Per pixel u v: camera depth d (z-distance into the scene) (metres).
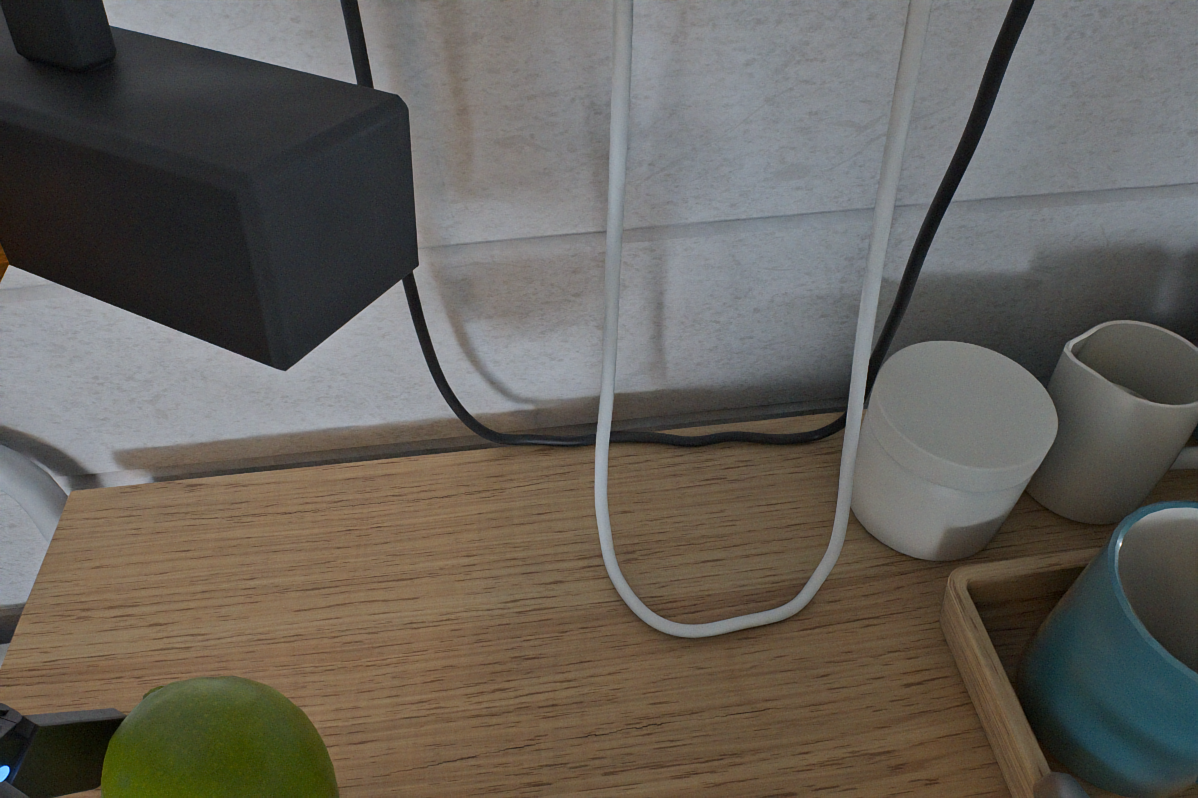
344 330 0.412
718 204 0.381
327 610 0.380
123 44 0.107
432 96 0.327
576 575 0.390
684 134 0.352
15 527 0.499
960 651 0.339
